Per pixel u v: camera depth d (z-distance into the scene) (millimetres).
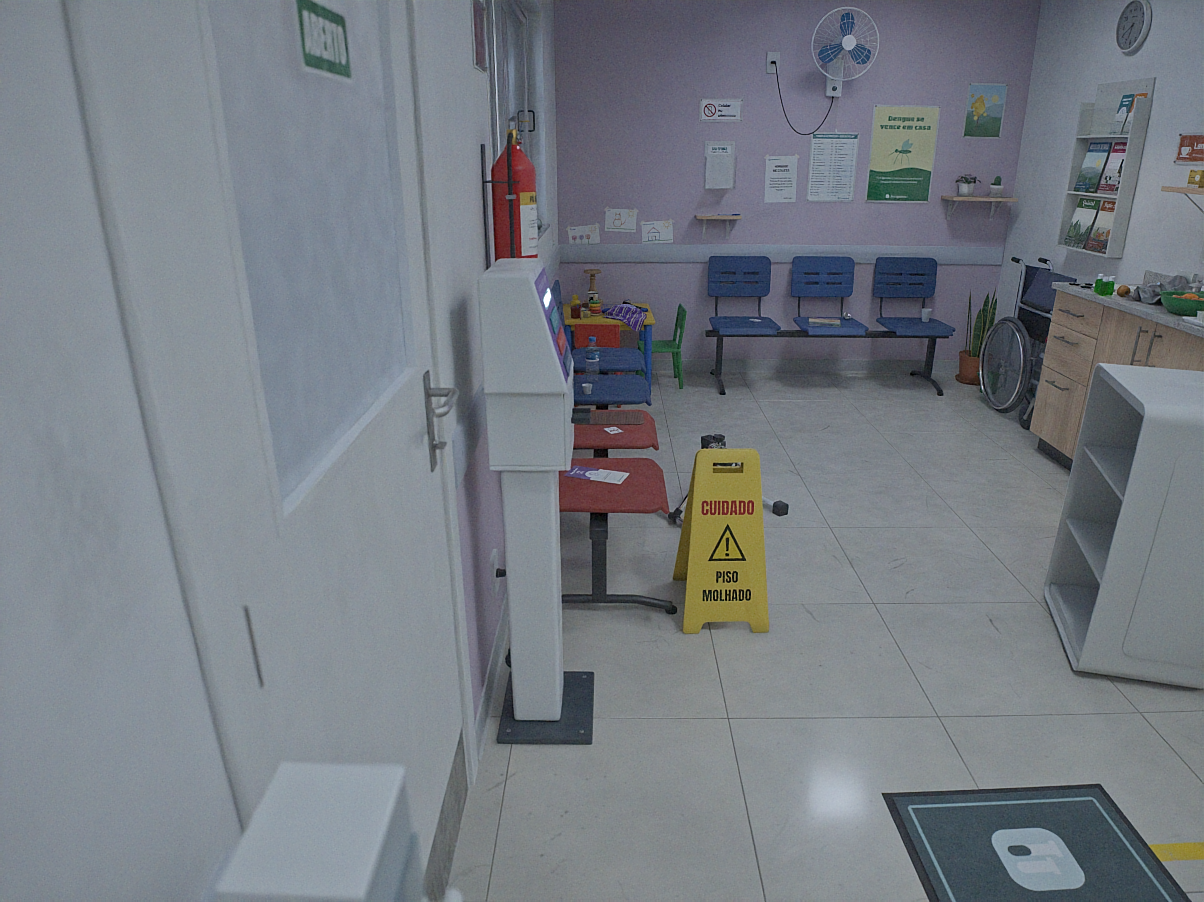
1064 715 2164
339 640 1009
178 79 614
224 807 694
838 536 3217
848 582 2871
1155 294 3324
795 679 2343
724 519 2534
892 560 3023
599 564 2615
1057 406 3856
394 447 1275
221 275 695
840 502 3528
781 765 2010
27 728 451
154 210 565
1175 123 3577
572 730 2110
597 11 4799
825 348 5561
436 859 1562
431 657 1539
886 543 3155
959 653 2452
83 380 507
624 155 5111
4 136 430
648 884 1677
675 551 3106
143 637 575
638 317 4935
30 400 457
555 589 1989
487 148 2225
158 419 576
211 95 663
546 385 1732
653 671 2387
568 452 1820
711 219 5251
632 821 1842
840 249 5295
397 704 1287
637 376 3918
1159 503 2068
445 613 1674
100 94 497
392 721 1256
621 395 3615
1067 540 2674
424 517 1484
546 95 4294
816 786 1939
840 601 2750
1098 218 4161
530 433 1804
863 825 1819
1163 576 2126
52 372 476
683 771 1994
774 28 4815
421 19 1371
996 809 1845
